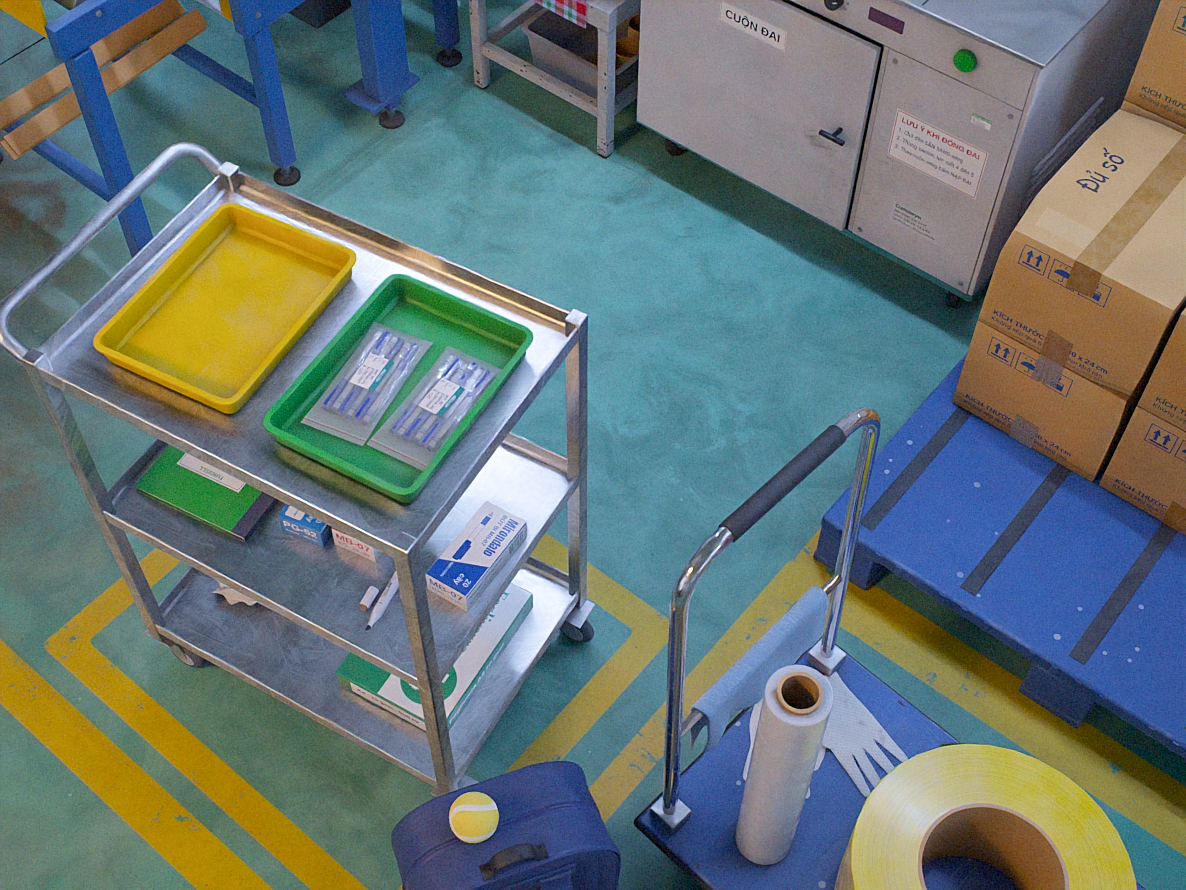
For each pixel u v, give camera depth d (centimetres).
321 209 218.5
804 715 191.3
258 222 216.4
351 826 249.6
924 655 268.6
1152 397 250.9
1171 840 247.1
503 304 210.0
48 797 253.1
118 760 257.2
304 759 257.0
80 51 277.4
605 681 265.8
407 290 209.1
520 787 207.1
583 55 364.9
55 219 338.5
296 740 259.2
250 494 231.1
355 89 350.2
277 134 332.4
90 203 341.6
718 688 216.9
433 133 355.4
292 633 257.4
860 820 214.1
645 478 293.0
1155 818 249.4
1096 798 251.7
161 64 371.9
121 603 276.4
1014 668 266.8
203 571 223.5
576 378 212.3
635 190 342.9
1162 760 255.8
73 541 284.9
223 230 218.2
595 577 279.1
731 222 336.4
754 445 297.8
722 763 240.0
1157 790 252.5
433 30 379.4
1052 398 266.9
